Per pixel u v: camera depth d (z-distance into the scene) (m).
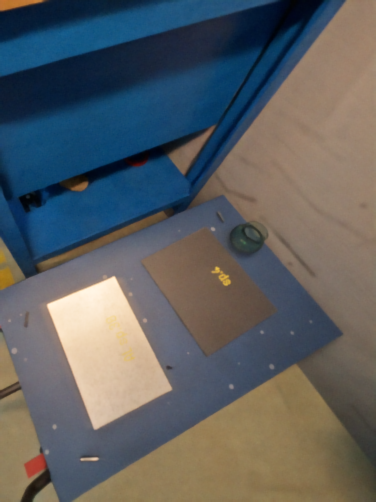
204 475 0.766
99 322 0.633
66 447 0.552
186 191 0.958
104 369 0.589
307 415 0.831
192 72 0.545
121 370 0.588
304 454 0.788
